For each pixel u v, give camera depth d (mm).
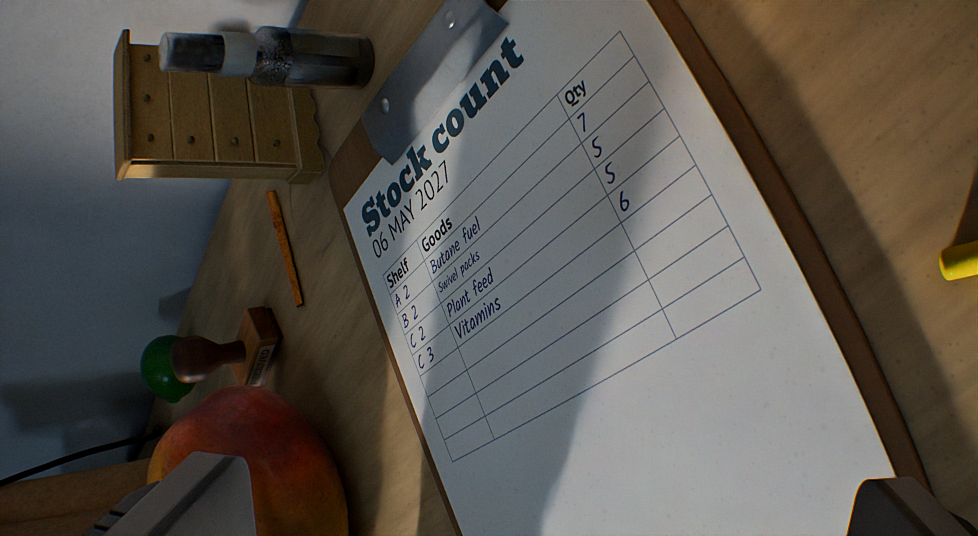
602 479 262
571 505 275
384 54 352
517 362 292
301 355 454
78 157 442
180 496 78
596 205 253
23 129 393
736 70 210
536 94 270
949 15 156
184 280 636
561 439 276
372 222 365
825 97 189
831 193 191
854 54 180
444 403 332
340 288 405
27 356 608
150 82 348
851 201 186
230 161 368
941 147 164
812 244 194
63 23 346
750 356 211
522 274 285
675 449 235
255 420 374
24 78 361
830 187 191
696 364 227
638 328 243
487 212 297
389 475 385
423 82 309
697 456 229
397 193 346
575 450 271
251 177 390
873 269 183
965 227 162
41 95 380
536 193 275
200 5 391
